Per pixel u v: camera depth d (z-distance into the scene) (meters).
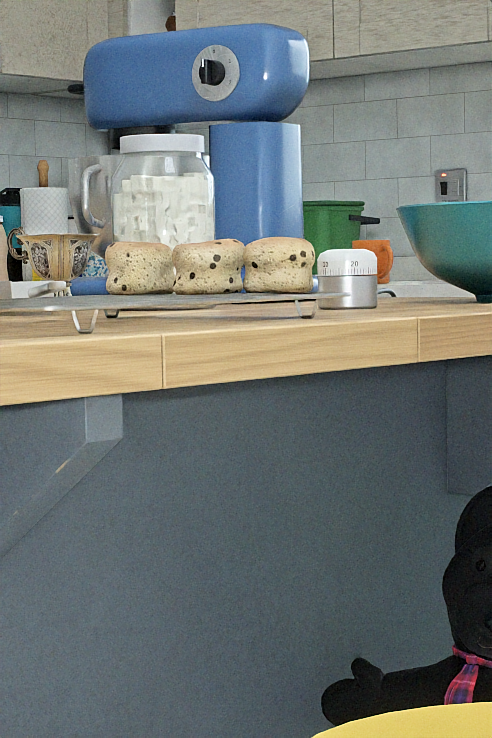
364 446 1.935
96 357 1.147
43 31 4.237
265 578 1.798
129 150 1.814
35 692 1.538
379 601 1.966
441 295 3.466
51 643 1.553
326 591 1.884
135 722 1.644
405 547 2.006
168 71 2.126
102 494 1.601
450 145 4.148
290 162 2.119
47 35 4.248
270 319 1.457
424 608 2.041
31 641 1.533
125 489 1.625
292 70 2.090
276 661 1.816
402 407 1.994
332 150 4.377
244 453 1.766
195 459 1.705
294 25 4.037
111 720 1.617
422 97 4.192
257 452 1.783
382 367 1.960
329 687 1.866
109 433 1.244
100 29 4.386
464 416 2.052
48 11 4.249
